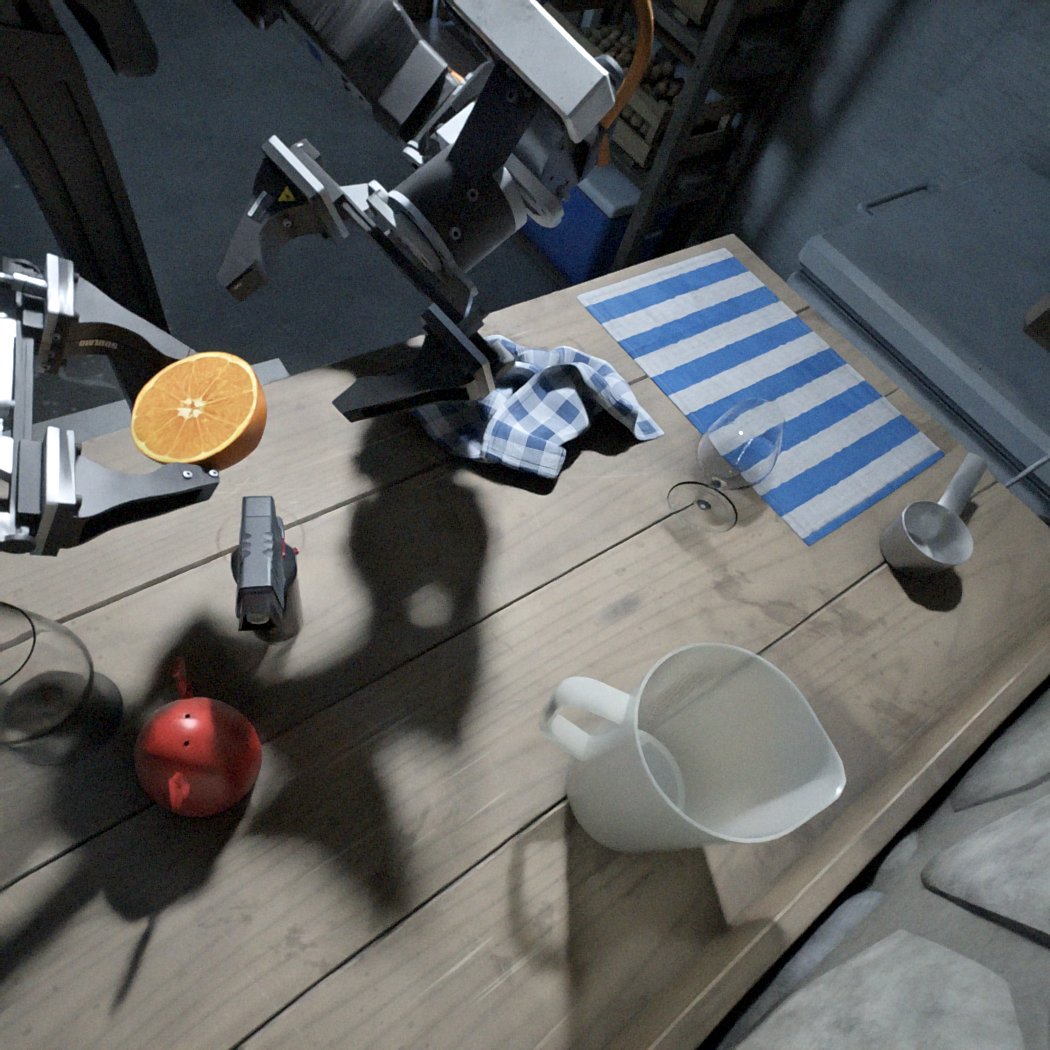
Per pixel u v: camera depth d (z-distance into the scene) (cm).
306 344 181.4
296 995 42.9
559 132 36.5
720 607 63.9
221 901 44.4
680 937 49.3
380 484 62.4
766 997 44.1
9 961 41.3
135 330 37.7
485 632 57.5
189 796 41.6
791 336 85.8
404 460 64.3
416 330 192.6
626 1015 46.2
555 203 38.3
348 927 45.2
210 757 40.6
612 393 66.6
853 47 147.9
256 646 52.8
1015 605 72.0
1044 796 45.7
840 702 61.7
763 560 67.7
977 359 98.2
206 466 36.2
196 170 204.6
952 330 100.4
